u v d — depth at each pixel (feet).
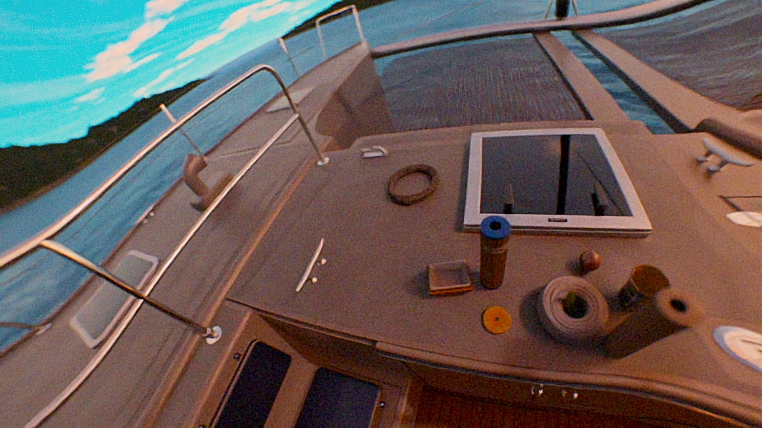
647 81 4.933
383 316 2.397
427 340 2.120
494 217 1.788
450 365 1.954
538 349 1.780
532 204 4.117
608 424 3.009
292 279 3.057
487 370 1.822
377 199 3.589
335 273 2.925
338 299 2.675
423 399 4.252
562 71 6.377
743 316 1.403
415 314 2.316
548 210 3.931
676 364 1.347
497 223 1.852
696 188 2.099
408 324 2.270
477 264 2.462
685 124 3.681
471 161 3.328
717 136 3.157
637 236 2.025
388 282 2.637
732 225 1.776
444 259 2.619
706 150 2.353
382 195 3.615
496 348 1.898
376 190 3.733
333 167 4.561
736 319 1.401
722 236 1.741
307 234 3.537
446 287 2.233
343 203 3.761
